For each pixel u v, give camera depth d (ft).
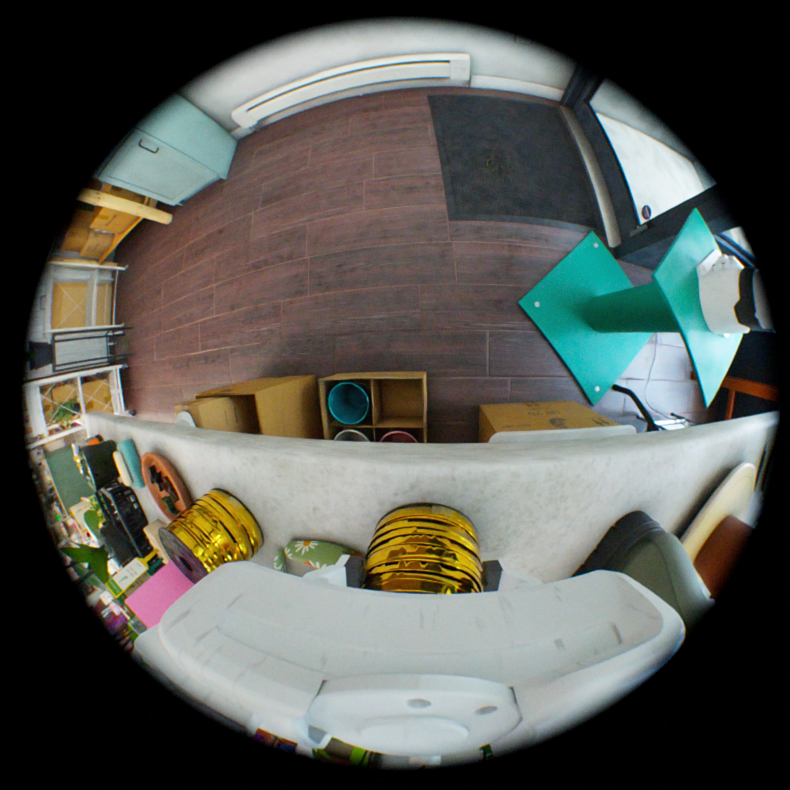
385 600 0.273
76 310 2.638
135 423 0.869
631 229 1.896
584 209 2.223
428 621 0.227
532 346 2.749
